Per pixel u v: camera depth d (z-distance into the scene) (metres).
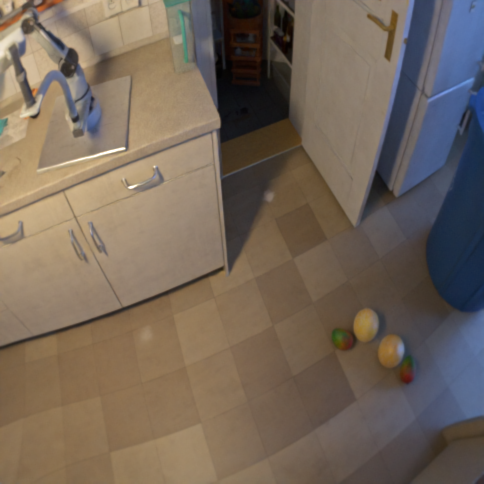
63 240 1.168
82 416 1.281
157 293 1.605
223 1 2.806
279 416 1.304
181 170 1.227
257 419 1.303
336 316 1.585
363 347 1.462
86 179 1.047
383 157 2.009
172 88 1.263
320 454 1.170
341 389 1.348
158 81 1.299
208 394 1.387
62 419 1.258
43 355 1.457
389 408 1.246
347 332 1.439
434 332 1.433
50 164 1.023
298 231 1.923
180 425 1.292
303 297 1.669
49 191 1.003
